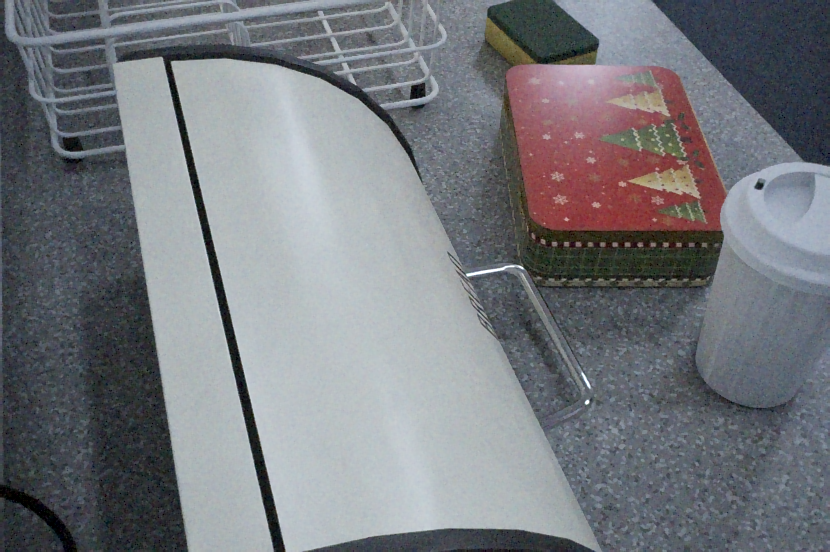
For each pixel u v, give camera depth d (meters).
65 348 0.592
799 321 0.506
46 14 0.827
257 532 0.321
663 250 0.620
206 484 0.334
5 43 0.836
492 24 0.842
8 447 0.539
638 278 0.639
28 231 0.666
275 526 0.455
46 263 0.644
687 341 0.612
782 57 2.550
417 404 0.385
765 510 0.526
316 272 0.424
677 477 0.539
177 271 0.408
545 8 0.845
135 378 0.577
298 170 0.478
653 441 0.556
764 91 2.432
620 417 0.568
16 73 0.803
